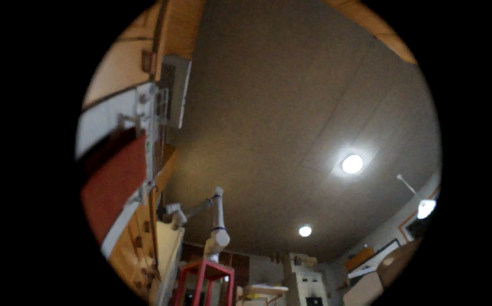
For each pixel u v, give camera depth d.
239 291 1.823
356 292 1.394
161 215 3.383
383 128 2.408
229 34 1.735
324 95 2.138
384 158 2.735
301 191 3.141
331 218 3.662
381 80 2.006
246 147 2.573
